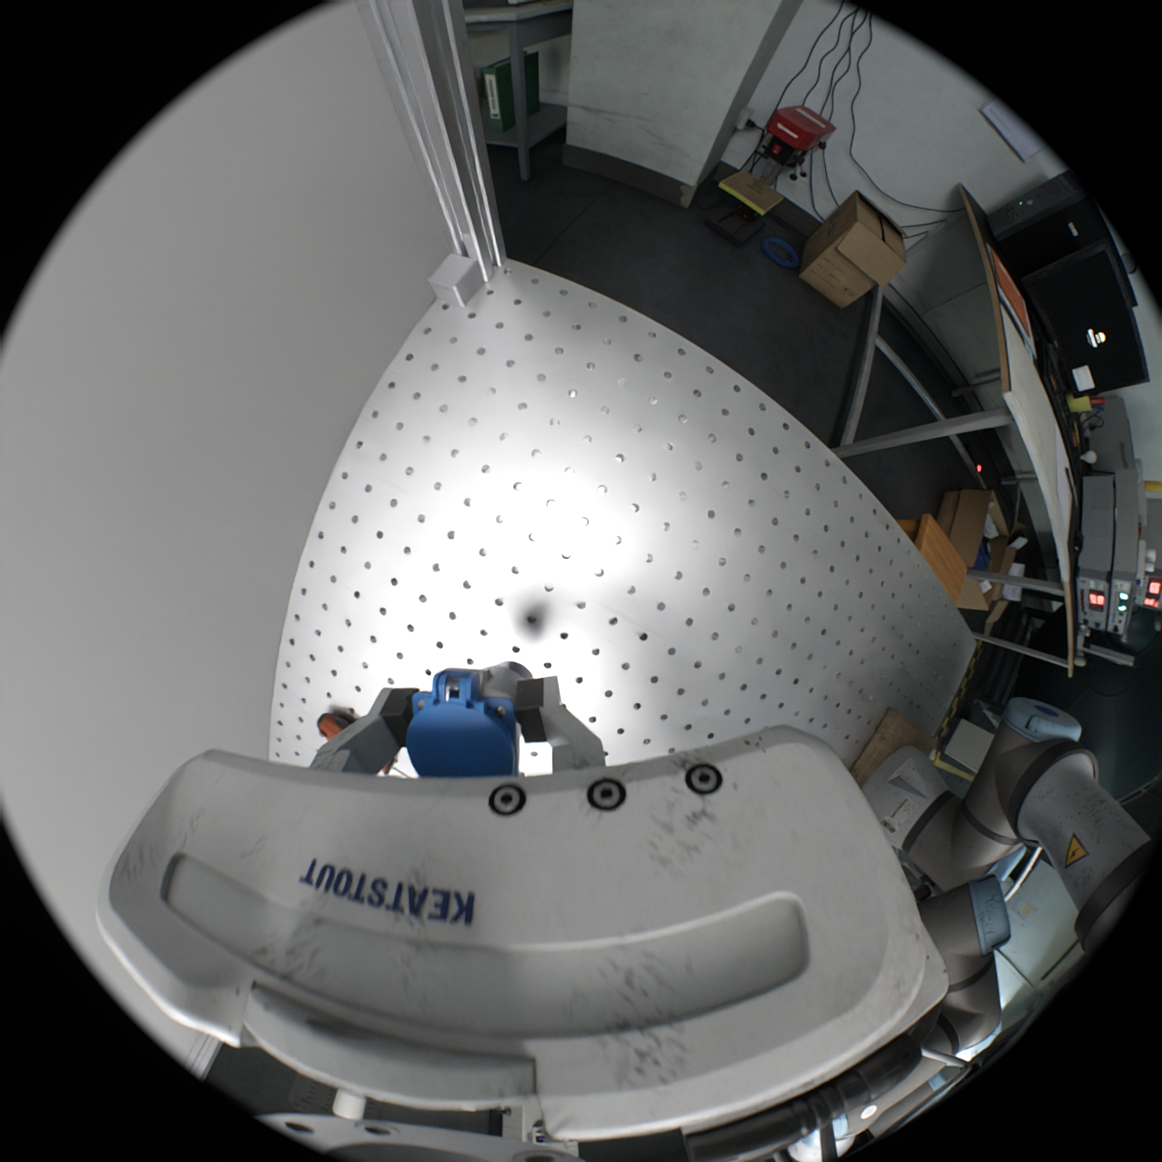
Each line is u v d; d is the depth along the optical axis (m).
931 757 1.297
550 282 0.192
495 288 0.190
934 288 0.612
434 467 0.207
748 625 0.239
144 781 0.066
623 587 0.227
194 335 0.052
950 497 1.002
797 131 0.272
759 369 0.917
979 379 0.782
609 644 0.232
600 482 0.217
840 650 0.251
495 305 0.192
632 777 0.063
